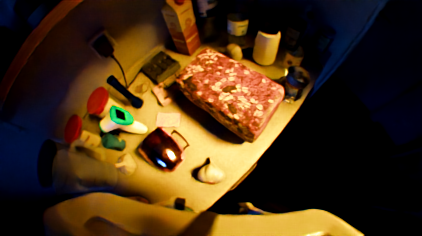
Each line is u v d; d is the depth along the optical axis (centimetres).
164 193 34.0
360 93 113.5
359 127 109.3
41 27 8.4
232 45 41.2
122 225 5.8
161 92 43.4
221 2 51.8
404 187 56.5
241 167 34.1
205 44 50.5
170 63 46.8
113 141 34.0
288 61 37.9
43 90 24.4
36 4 7.2
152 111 42.9
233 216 8.8
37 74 20.5
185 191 33.7
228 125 31.9
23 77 16.9
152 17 38.3
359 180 91.5
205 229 5.7
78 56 28.8
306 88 39.1
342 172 99.3
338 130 114.0
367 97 106.5
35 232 30.4
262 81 27.0
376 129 103.6
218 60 31.0
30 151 27.1
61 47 22.8
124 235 5.3
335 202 91.0
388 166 84.5
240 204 13.0
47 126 30.8
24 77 17.2
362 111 114.8
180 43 44.5
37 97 23.5
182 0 30.5
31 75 18.9
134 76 49.2
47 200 42.1
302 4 38.8
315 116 123.2
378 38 59.0
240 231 6.9
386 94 79.8
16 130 19.6
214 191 32.9
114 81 30.9
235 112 26.4
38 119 26.6
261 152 34.7
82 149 42.0
